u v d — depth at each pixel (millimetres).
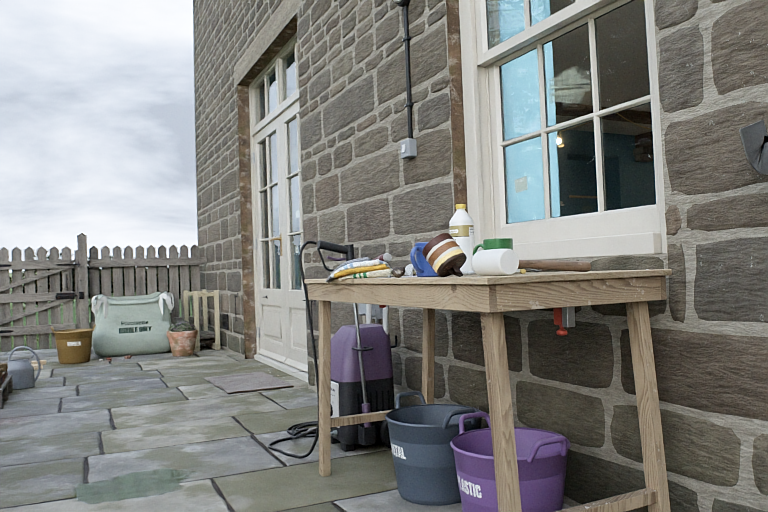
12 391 4482
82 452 2858
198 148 7928
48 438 3127
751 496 1464
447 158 2654
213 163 7092
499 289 1387
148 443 2993
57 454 2829
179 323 6335
